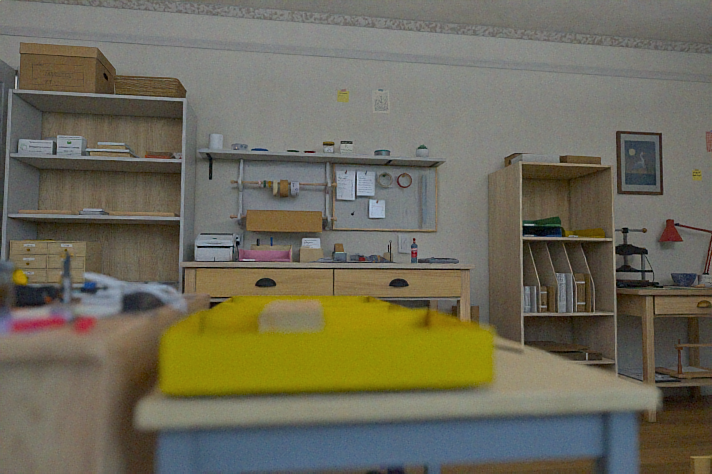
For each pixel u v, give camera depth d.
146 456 0.810
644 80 3.656
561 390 0.692
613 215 3.057
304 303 0.826
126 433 0.700
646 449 2.505
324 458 0.660
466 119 3.440
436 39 3.439
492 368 0.674
